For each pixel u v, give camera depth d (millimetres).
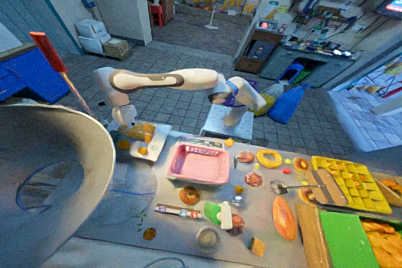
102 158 243
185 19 4762
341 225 495
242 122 1189
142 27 2821
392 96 3197
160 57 2943
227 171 558
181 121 1926
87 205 189
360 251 428
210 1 5097
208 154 673
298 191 733
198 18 5027
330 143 2029
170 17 4303
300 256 566
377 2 1976
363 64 2402
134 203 601
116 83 449
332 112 2510
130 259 429
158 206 601
